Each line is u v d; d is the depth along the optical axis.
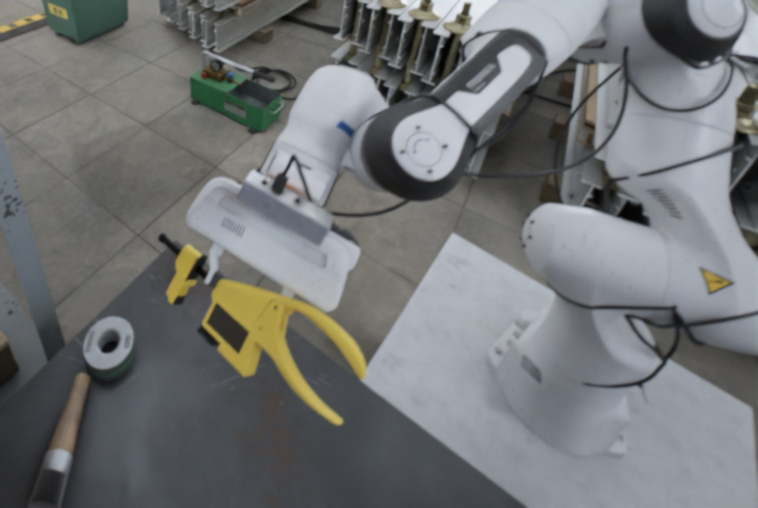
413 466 0.517
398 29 2.169
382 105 0.555
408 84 2.122
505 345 0.765
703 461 0.635
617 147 0.578
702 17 0.485
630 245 0.523
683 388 0.717
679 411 0.689
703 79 0.535
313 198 0.462
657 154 0.536
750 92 1.232
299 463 0.519
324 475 0.509
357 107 0.537
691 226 0.510
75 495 0.493
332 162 0.520
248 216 0.529
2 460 0.520
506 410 0.689
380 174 0.443
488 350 0.767
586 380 0.592
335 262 0.497
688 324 0.488
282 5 3.494
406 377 0.729
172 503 0.488
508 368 0.709
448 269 0.905
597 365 0.574
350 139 0.535
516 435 0.661
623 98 0.542
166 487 0.499
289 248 0.511
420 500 0.491
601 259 0.525
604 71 1.997
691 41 0.495
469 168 1.931
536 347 0.661
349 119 0.531
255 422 0.554
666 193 0.525
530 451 0.644
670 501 0.598
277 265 0.504
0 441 0.536
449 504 0.488
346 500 0.491
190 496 0.493
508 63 0.476
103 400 0.574
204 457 0.523
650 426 0.672
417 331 0.795
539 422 0.656
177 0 3.223
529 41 0.489
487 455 0.640
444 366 0.744
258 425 0.551
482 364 0.747
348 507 0.486
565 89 2.621
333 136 0.524
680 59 0.518
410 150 0.427
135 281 0.722
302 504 0.488
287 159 0.497
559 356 0.616
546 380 0.640
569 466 0.629
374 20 2.112
